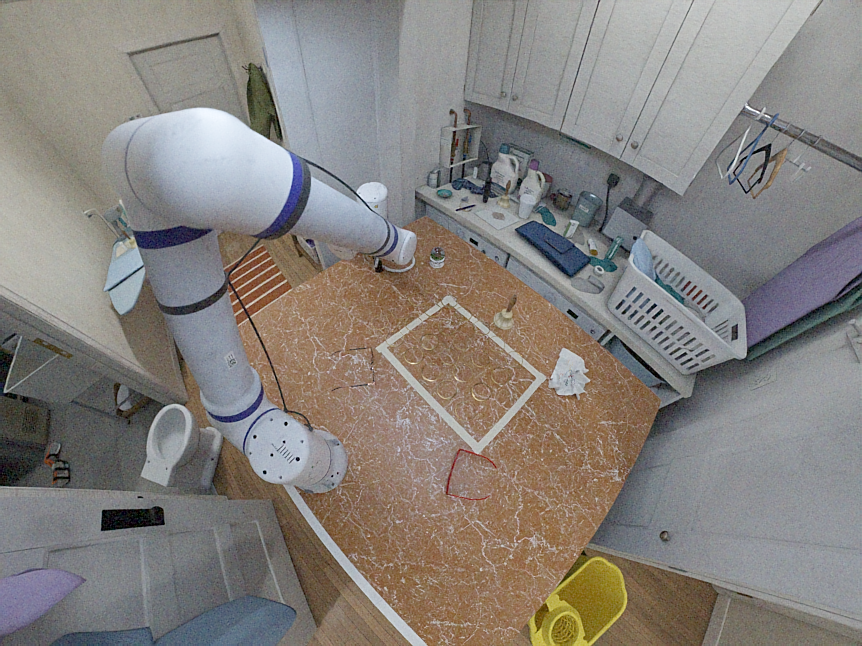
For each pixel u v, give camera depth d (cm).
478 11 81.2
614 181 118.2
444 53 93.9
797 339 55.5
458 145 146.9
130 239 129.8
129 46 104.4
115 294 109.0
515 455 76.6
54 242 85.2
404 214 150.7
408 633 46.8
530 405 85.9
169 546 52.0
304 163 30.4
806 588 18.9
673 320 78.2
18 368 79.0
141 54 116.2
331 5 50.4
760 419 46.3
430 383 89.9
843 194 45.6
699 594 91.3
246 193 22.9
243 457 143.2
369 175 110.6
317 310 105.0
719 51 41.4
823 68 35.3
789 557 23.5
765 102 51.3
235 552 77.4
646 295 83.0
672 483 64.6
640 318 94.1
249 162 21.3
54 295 75.3
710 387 91.1
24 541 22.4
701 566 36.7
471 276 117.4
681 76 52.4
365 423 81.4
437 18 78.3
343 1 51.1
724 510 41.7
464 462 75.6
